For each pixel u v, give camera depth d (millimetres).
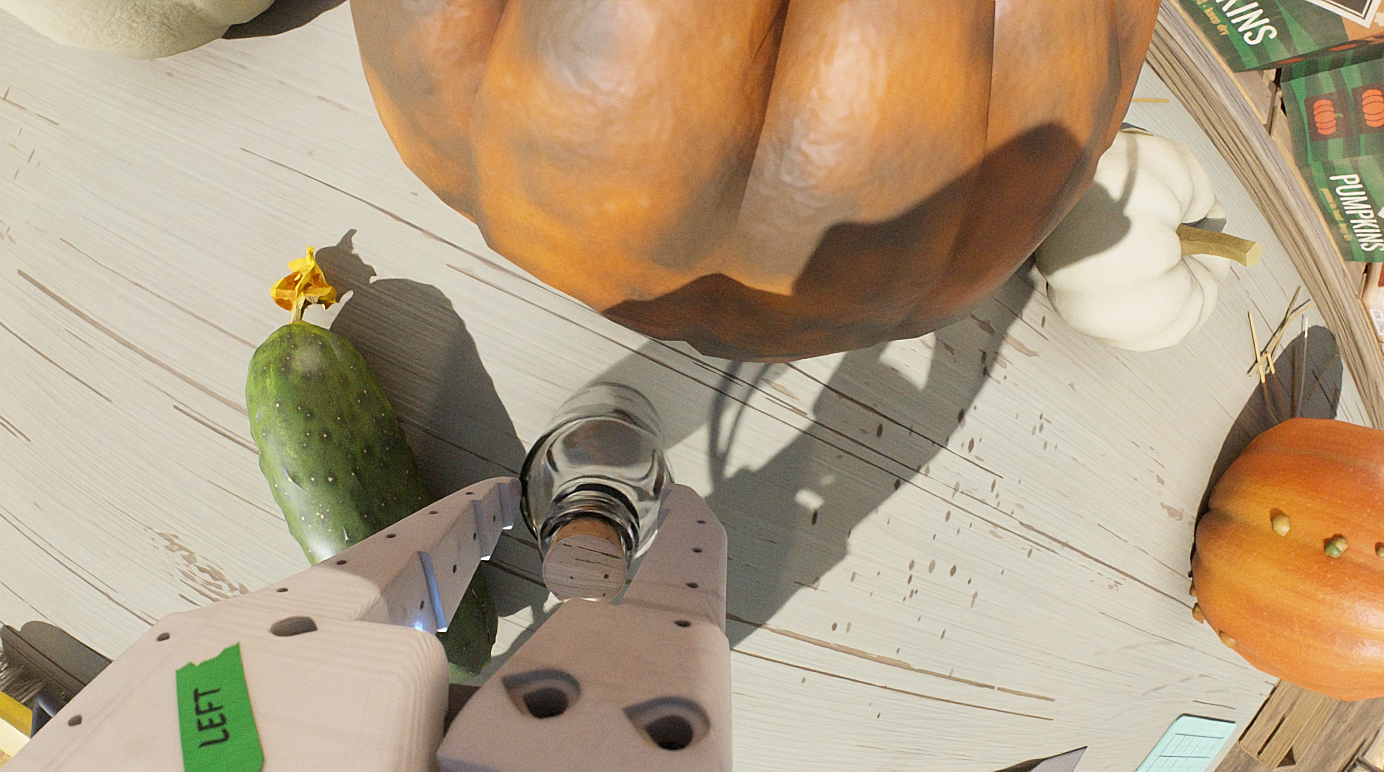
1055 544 224
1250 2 728
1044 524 220
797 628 209
